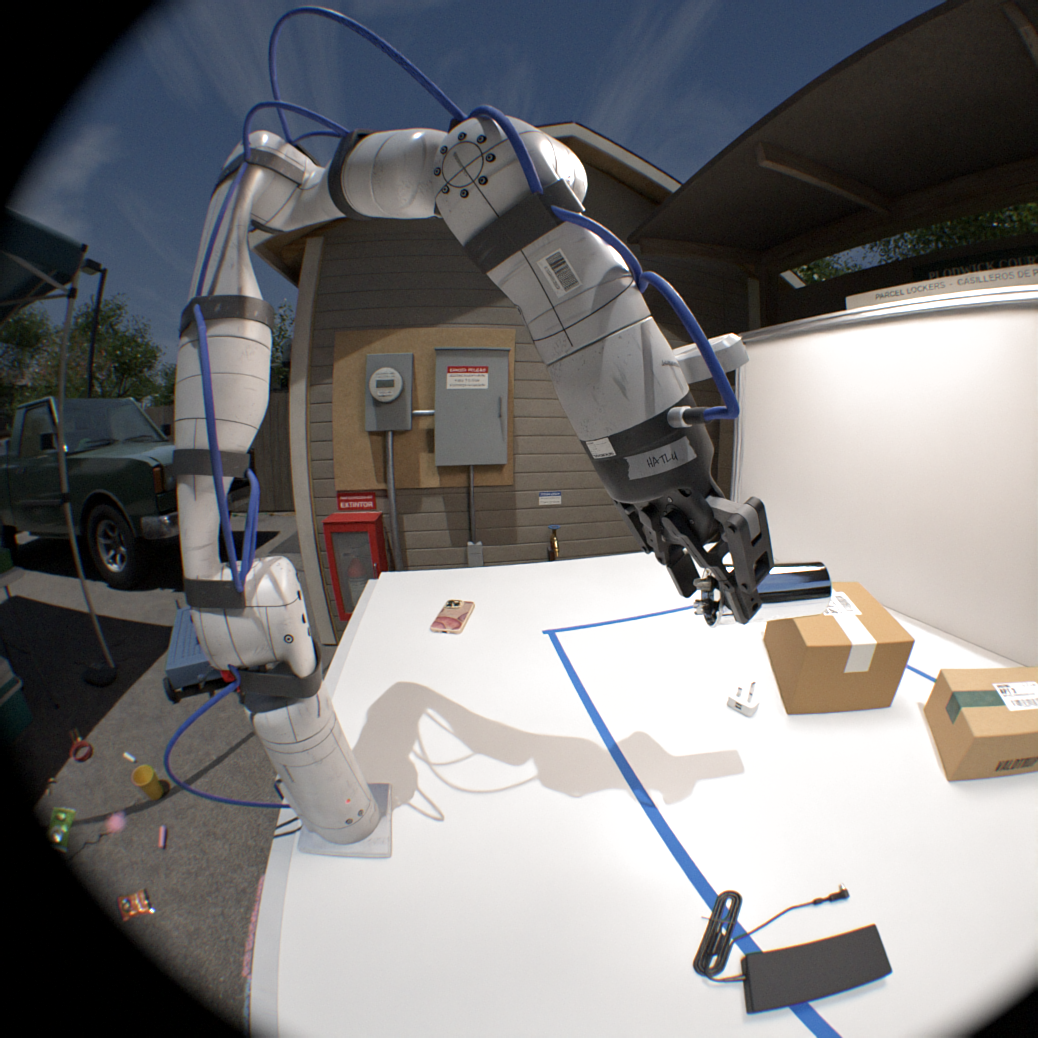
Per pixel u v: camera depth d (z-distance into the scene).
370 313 1.664
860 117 0.681
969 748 0.287
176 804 0.464
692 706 0.574
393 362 1.681
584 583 1.096
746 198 1.361
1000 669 0.390
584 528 2.238
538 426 2.064
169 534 1.748
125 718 0.622
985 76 0.289
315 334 1.575
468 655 0.700
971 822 0.217
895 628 0.514
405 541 1.906
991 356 0.565
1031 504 0.501
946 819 0.241
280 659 0.231
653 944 0.186
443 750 0.443
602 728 0.524
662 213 1.521
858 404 0.951
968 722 0.313
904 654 0.475
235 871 0.389
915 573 0.787
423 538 1.938
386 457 1.763
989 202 0.764
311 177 0.238
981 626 0.593
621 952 0.178
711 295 2.293
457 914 0.202
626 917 0.220
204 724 0.895
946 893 0.143
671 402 0.212
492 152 0.142
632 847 0.312
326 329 1.594
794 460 1.202
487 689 0.601
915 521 0.794
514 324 1.934
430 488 1.917
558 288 0.185
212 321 0.184
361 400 1.713
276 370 5.685
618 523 2.305
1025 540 0.512
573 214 0.160
